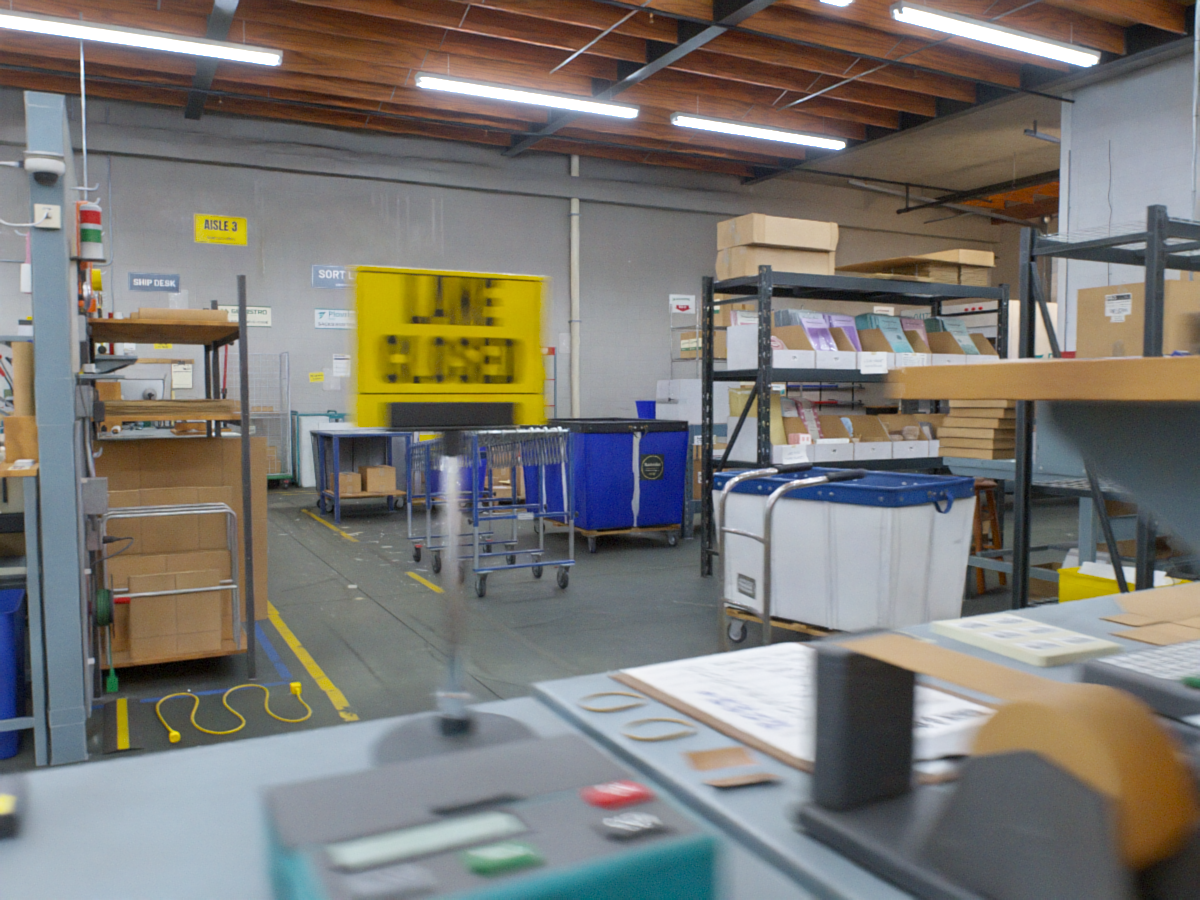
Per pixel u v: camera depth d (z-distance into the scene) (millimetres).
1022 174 14967
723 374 5757
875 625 3722
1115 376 362
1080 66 9807
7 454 3077
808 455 5483
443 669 3916
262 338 11871
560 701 806
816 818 545
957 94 10816
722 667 892
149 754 2979
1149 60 9810
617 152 13629
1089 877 409
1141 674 705
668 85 10478
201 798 562
